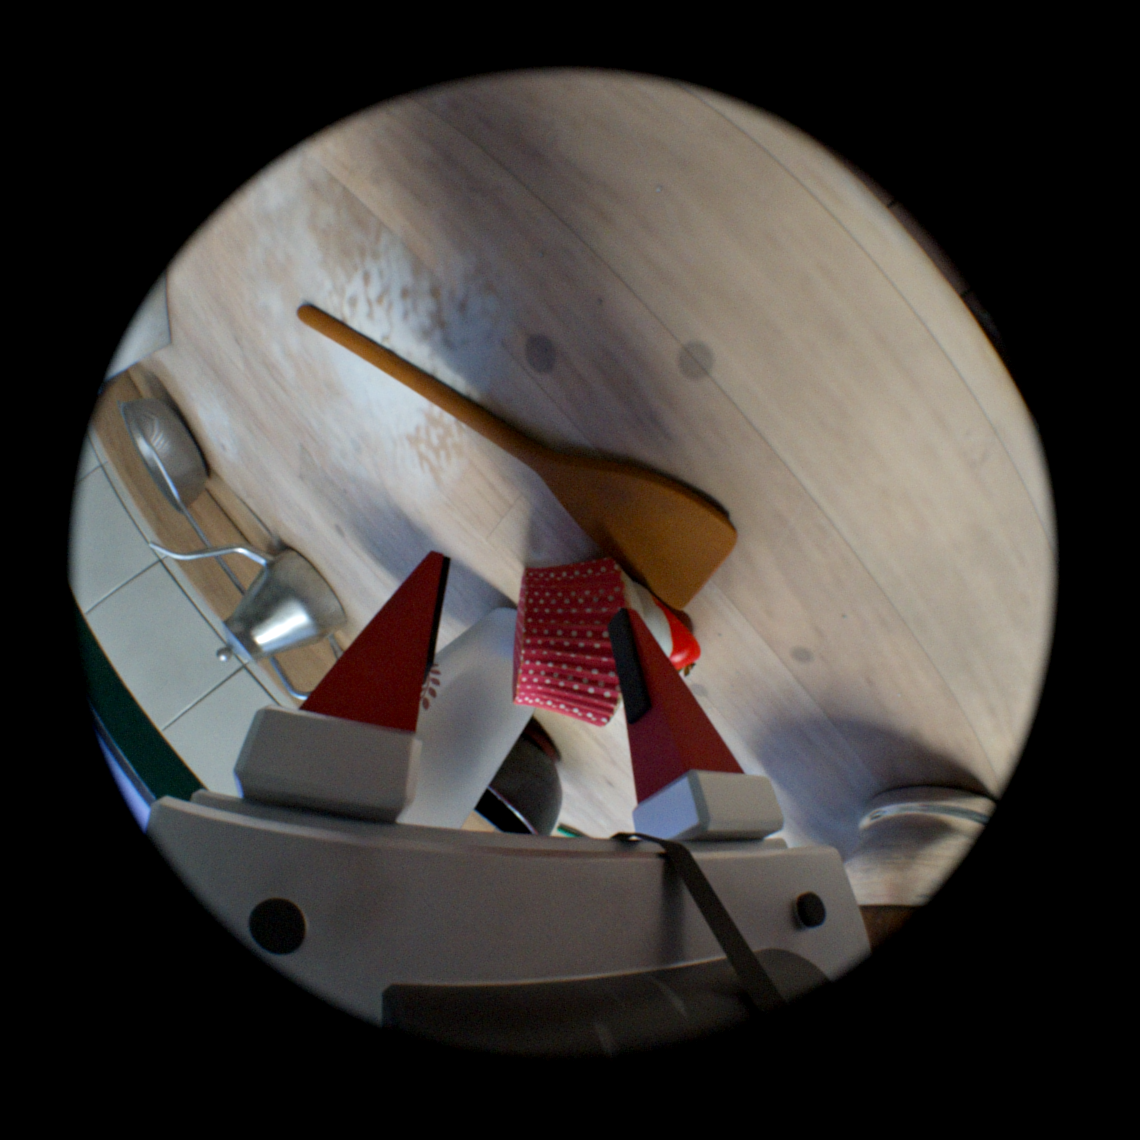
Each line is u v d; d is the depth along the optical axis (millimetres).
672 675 109
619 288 125
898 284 86
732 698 199
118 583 514
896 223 80
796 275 98
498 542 236
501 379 171
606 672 149
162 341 359
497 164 120
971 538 106
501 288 147
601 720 160
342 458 286
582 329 139
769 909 62
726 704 204
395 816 58
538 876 53
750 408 124
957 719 136
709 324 117
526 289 142
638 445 153
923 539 114
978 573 109
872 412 105
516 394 171
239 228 209
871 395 103
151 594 535
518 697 159
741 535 149
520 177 120
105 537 522
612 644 123
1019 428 85
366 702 67
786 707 183
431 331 176
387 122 127
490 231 136
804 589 147
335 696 65
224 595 562
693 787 82
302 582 455
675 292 117
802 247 93
